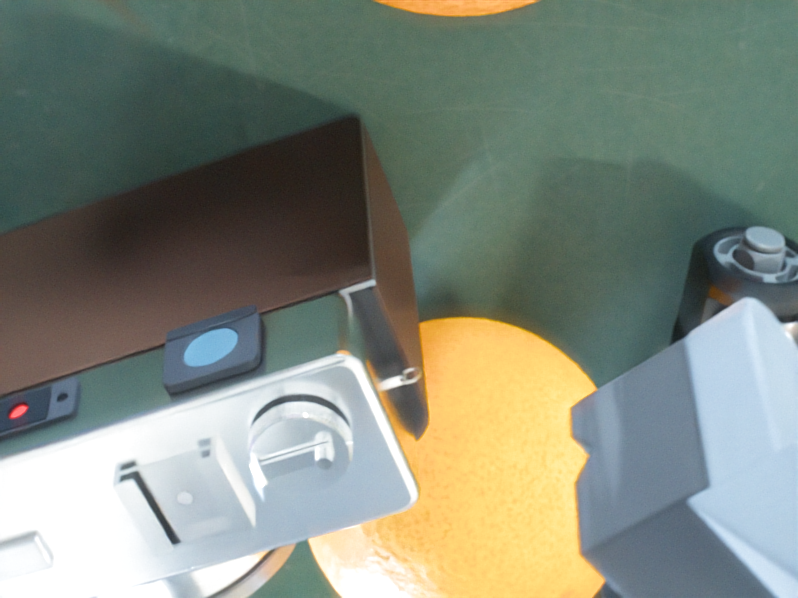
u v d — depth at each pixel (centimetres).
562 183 36.4
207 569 34.0
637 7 34.0
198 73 34.2
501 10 27.2
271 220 32.3
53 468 29.0
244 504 29.5
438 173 36.1
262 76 34.4
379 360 29.9
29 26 33.3
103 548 30.2
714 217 37.2
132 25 33.5
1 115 34.5
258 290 30.4
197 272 31.7
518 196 36.6
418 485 29.9
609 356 39.4
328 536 34.3
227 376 28.5
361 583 33.9
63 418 29.2
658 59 34.7
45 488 29.3
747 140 36.1
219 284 31.0
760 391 9.5
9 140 34.8
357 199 31.9
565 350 39.2
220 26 33.6
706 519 9.2
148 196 35.0
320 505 29.9
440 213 36.7
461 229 37.0
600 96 35.2
